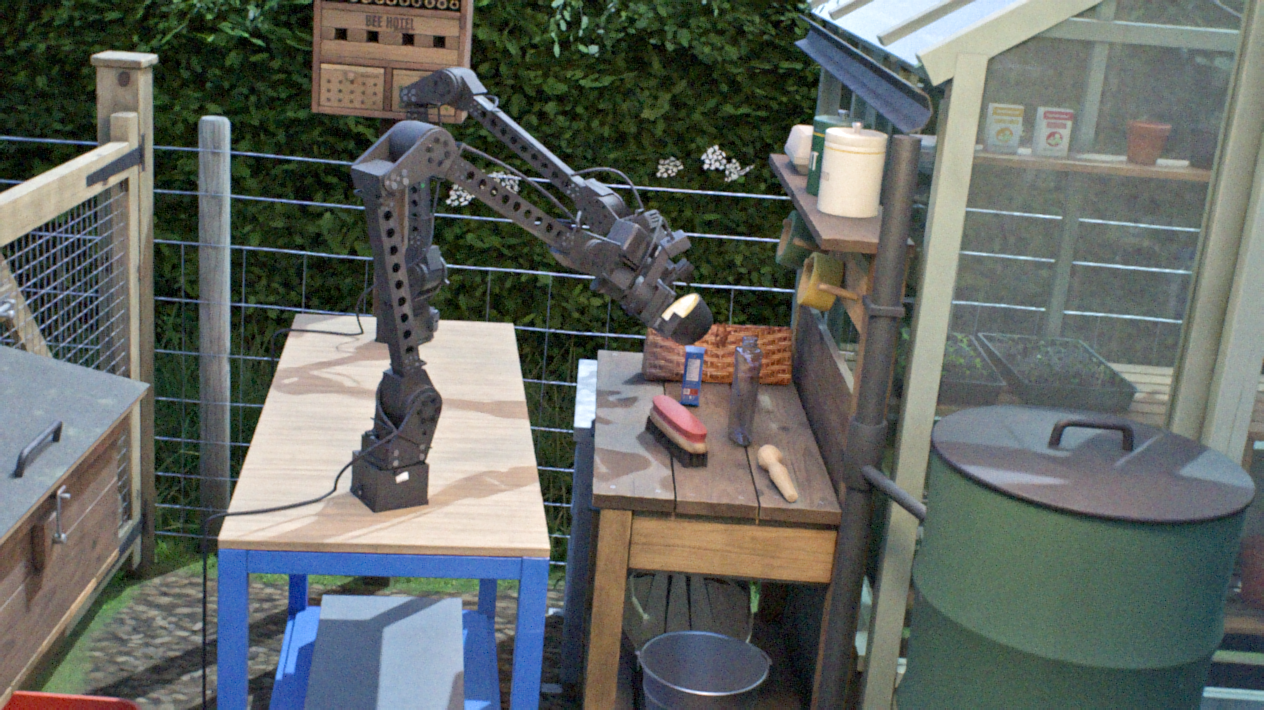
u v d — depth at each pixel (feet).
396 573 6.927
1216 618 6.177
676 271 9.139
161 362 15.315
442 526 7.107
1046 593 5.957
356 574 6.907
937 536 6.386
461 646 9.919
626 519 7.664
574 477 11.253
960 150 7.020
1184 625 5.998
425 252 9.674
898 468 7.470
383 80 10.907
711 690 8.835
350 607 10.333
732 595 10.025
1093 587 5.888
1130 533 5.804
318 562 6.870
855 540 7.327
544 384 15.239
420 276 9.672
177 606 11.880
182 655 11.142
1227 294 7.202
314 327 10.133
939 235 7.134
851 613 7.446
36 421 7.259
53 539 6.987
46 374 7.833
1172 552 5.849
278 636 11.536
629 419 8.740
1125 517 5.767
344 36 11.173
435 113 10.969
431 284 9.786
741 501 7.645
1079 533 5.843
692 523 7.713
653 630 9.954
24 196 9.066
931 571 6.446
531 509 7.389
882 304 6.997
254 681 10.861
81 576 7.662
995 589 6.087
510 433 8.418
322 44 10.843
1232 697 7.652
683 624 10.048
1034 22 6.860
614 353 10.012
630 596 9.989
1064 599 5.934
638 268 8.116
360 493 7.315
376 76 10.895
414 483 7.267
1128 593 5.880
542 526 7.198
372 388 8.990
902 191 6.842
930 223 7.169
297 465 7.709
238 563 6.824
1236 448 7.262
